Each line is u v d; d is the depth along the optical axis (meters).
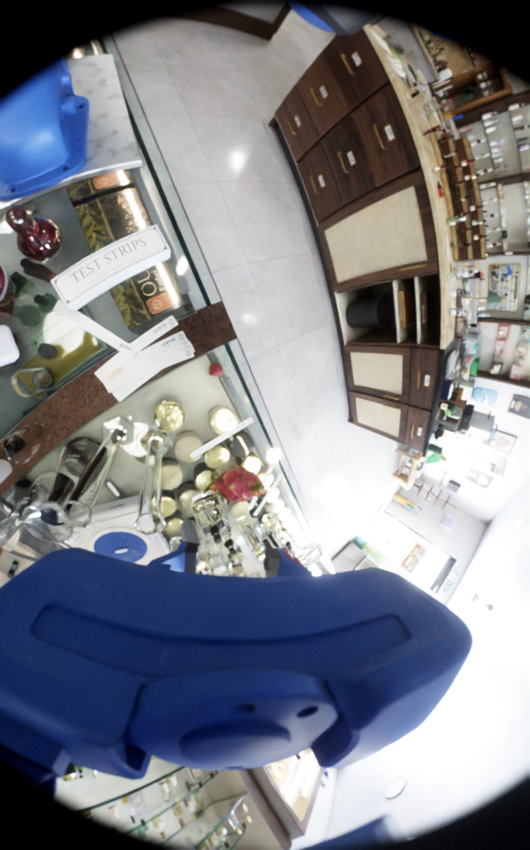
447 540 3.242
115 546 0.263
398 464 3.840
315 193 0.776
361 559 3.436
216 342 0.295
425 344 0.940
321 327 1.421
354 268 0.990
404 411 1.319
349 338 1.474
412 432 1.306
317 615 0.058
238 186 0.706
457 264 0.677
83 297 0.155
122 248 0.154
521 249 0.827
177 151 0.449
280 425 1.551
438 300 0.913
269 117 0.478
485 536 2.675
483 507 2.966
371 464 2.893
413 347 1.007
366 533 4.594
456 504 3.672
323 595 0.071
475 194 0.358
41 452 0.191
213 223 0.761
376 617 0.055
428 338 1.006
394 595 0.067
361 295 1.380
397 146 0.316
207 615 0.052
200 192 0.639
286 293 1.163
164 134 0.355
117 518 0.256
